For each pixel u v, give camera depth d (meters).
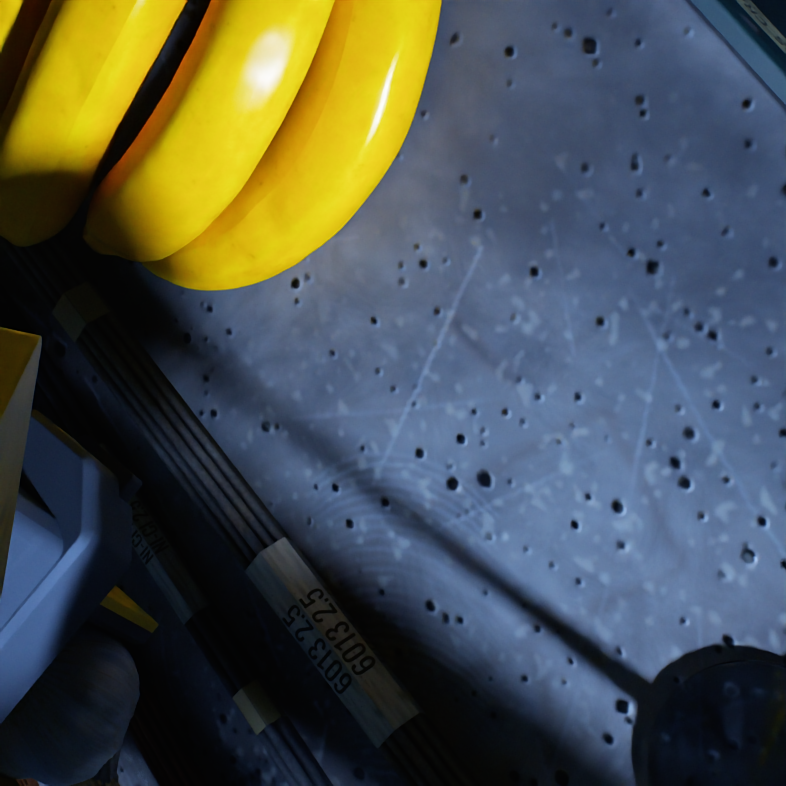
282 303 0.533
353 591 0.528
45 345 0.606
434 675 0.511
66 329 0.572
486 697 0.500
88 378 0.594
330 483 0.529
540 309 0.473
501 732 0.498
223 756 0.572
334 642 0.513
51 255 0.579
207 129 0.454
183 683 0.580
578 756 0.481
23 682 0.394
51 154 0.479
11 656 0.385
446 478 0.500
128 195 0.478
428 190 0.493
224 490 0.538
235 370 0.549
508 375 0.482
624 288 0.456
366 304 0.512
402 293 0.503
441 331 0.496
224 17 0.444
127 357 0.560
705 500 0.447
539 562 0.483
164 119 0.460
